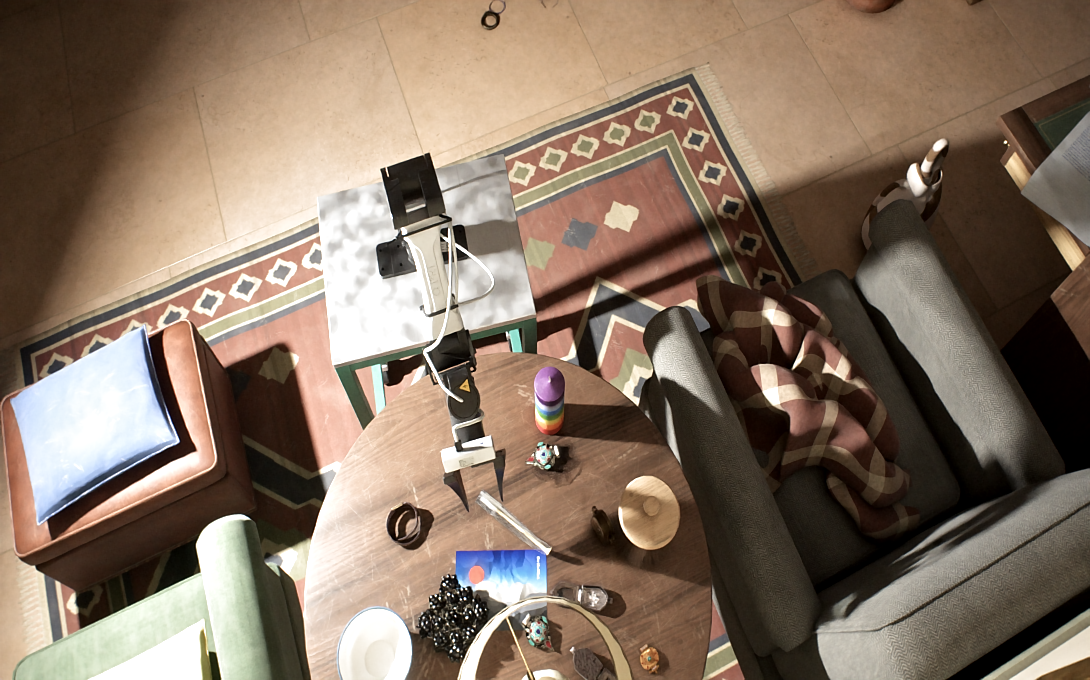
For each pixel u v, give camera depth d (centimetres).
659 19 307.2
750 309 197.1
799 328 192.9
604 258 267.0
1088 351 189.9
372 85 293.8
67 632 220.4
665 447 164.7
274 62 297.5
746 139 286.4
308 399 247.2
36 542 190.6
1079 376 194.8
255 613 160.3
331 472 238.7
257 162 280.6
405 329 169.3
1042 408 210.0
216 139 284.2
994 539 140.6
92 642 175.1
